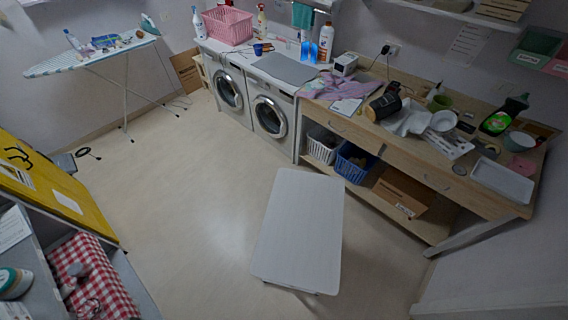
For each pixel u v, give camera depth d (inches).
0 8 61.68
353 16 61.04
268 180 84.18
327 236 41.08
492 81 49.28
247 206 77.49
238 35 74.69
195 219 74.49
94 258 47.73
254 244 69.47
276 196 46.21
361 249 68.63
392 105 49.24
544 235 35.51
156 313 54.56
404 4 44.18
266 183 83.35
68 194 61.02
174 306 59.37
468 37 47.55
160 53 99.16
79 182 77.40
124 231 71.89
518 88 46.82
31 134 81.03
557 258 30.91
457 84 54.11
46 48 72.30
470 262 49.00
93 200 75.56
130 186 82.36
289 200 45.65
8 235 35.81
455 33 48.63
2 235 35.81
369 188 73.23
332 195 46.40
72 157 89.36
